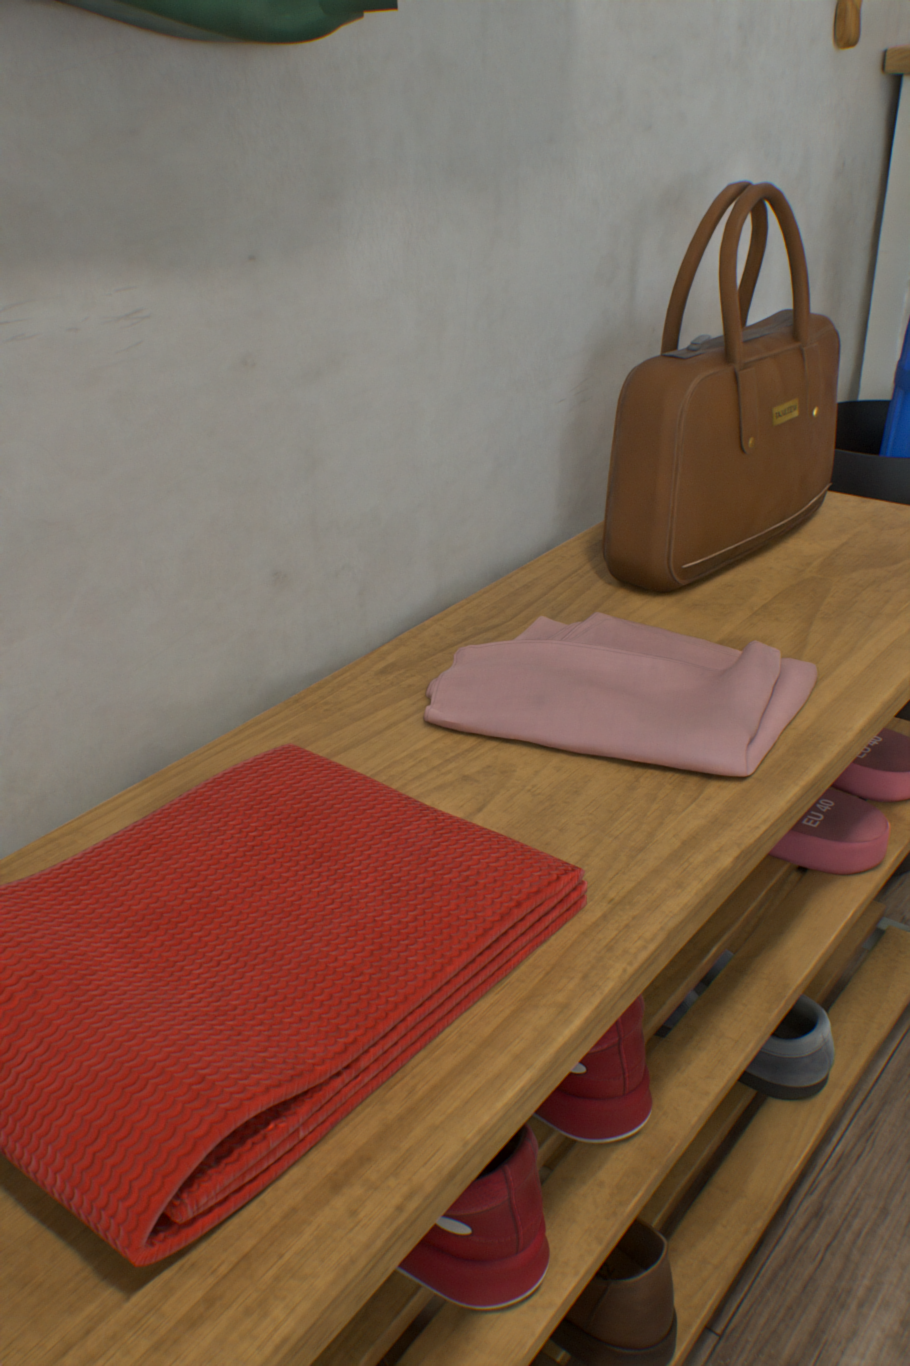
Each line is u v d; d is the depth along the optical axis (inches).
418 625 36.57
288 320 30.70
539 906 23.57
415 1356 25.14
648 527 36.80
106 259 26.27
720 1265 35.96
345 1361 25.09
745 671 30.80
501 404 38.62
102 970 21.61
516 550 41.40
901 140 55.22
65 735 28.53
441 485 37.25
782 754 29.86
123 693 29.55
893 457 48.02
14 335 25.05
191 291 28.18
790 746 30.17
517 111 35.67
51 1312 17.64
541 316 39.12
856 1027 43.96
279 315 30.43
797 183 50.85
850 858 37.90
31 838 28.54
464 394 37.01
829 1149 43.72
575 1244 27.22
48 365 25.81
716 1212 37.47
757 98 46.44
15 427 25.57
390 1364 32.96
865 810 39.28
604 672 32.09
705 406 35.64
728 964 34.85
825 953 35.46
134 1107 18.51
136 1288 17.90
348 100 30.50
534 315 38.81
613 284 41.94
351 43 30.14
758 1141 39.71
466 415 37.35
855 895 37.41
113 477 27.76
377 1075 20.81
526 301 38.29
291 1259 18.20
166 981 21.55
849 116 53.04
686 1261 36.08
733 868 26.37
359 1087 20.46
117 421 27.47
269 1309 17.54
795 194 50.97
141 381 27.71
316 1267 18.08
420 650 35.11
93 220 25.81
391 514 35.73
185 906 23.43
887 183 56.21
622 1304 32.17
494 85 34.61
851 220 56.04
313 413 32.19
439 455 36.80
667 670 32.09
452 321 35.71
